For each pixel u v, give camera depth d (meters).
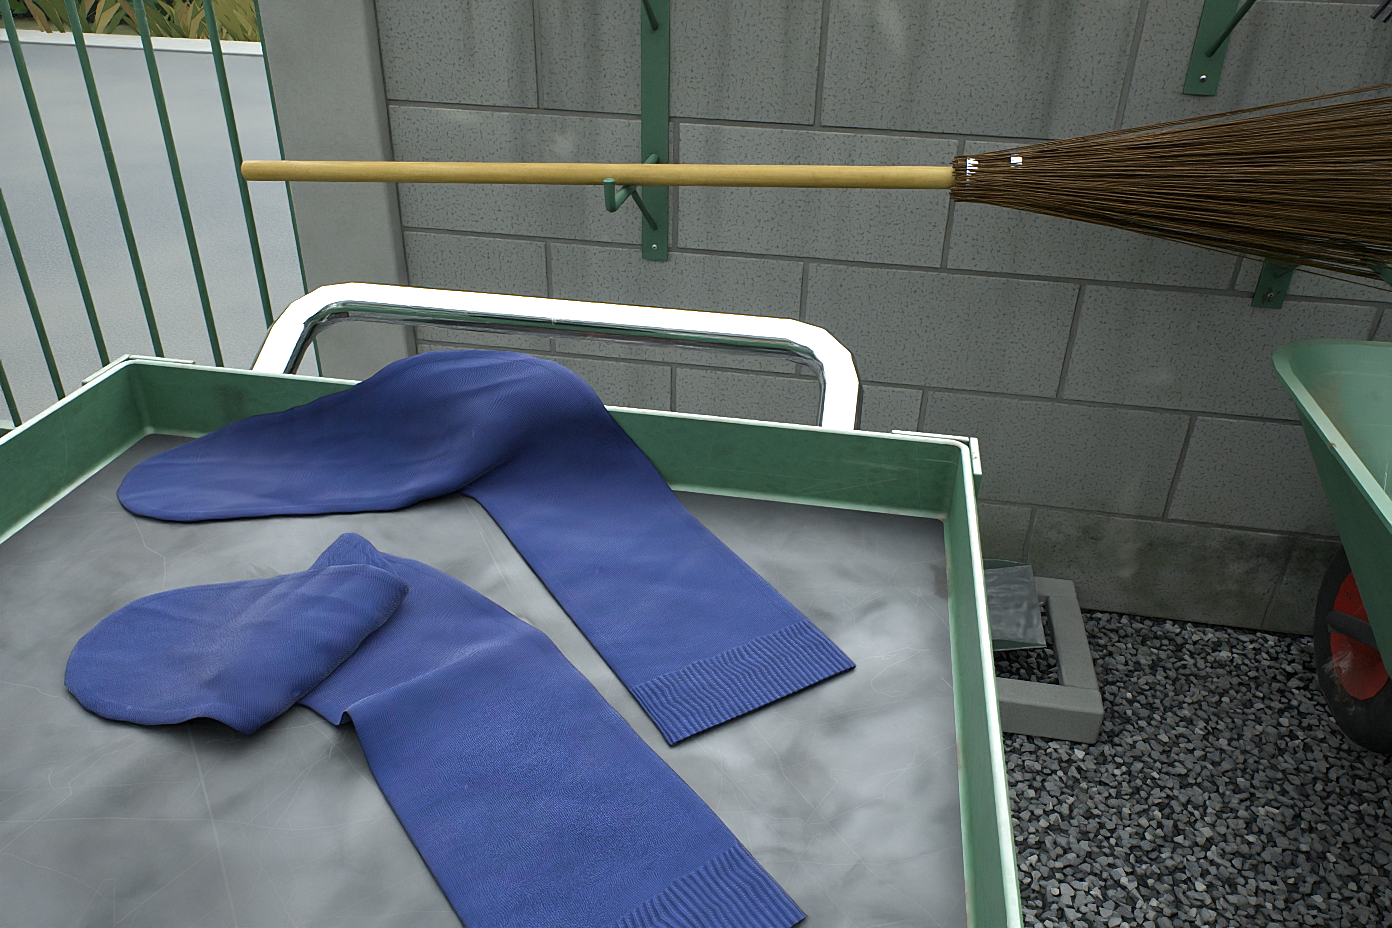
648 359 1.675
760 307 1.599
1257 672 1.643
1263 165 1.146
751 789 0.342
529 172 1.349
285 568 0.442
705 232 1.556
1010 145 1.423
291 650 0.373
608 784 0.338
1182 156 1.204
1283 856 1.338
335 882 0.308
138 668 0.382
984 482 1.681
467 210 1.603
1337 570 1.553
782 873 0.314
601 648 0.400
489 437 0.490
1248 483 1.605
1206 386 1.542
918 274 1.533
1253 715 1.555
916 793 0.343
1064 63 1.363
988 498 1.694
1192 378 1.539
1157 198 1.176
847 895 0.308
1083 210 1.215
